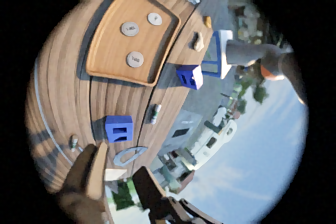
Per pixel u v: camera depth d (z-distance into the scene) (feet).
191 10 0.167
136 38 0.203
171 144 8.396
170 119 0.720
